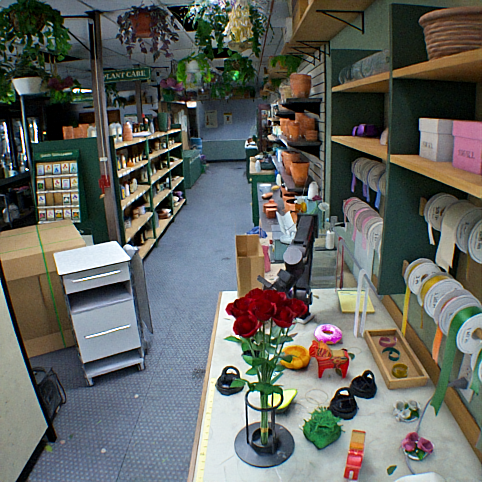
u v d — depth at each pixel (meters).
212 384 1.166
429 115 0.846
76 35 3.908
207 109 13.122
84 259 2.333
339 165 1.582
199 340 2.958
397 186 0.901
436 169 0.652
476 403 0.845
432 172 0.657
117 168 3.626
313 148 3.036
